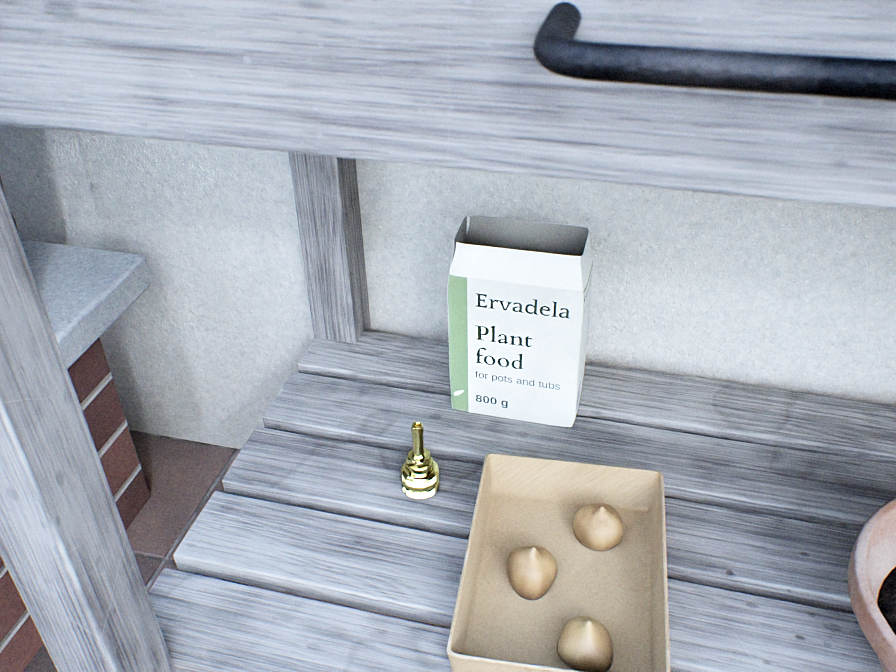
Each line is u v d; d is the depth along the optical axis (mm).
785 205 817
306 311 1049
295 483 789
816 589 685
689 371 955
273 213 977
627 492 745
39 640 974
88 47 312
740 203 828
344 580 702
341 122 303
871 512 747
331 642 656
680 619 666
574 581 692
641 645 645
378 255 973
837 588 685
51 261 957
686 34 257
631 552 714
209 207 995
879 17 241
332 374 927
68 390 487
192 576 709
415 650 649
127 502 1107
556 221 890
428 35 277
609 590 685
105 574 547
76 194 1035
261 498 796
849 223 812
